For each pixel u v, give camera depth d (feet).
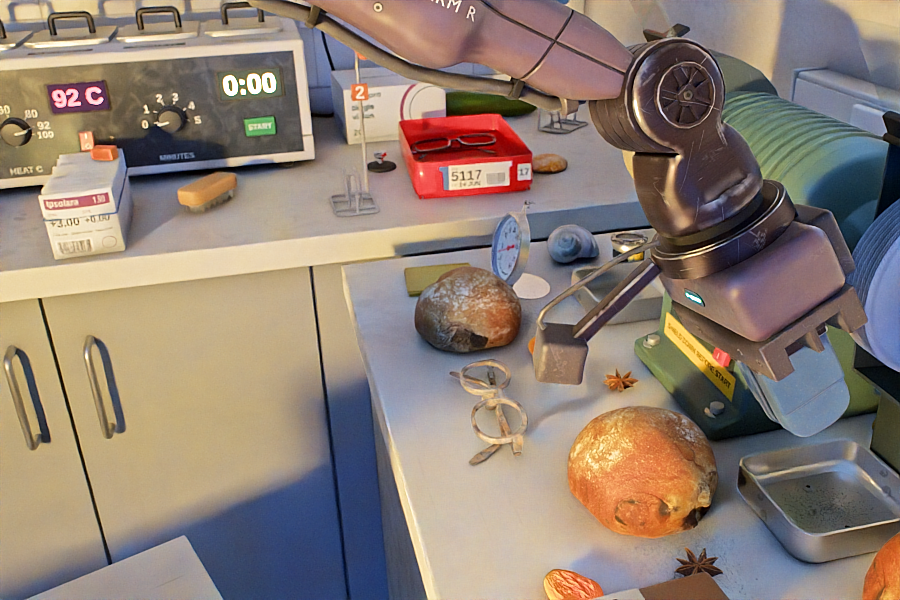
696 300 1.415
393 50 1.220
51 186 3.404
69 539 3.945
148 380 3.714
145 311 3.584
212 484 4.002
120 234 3.436
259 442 3.968
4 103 3.972
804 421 1.472
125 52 4.006
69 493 3.848
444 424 2.299
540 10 1.211
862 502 1.948
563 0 4.790
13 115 4.001
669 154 1.325
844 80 3.089
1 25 4.276
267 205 3.921
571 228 3.230
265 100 4.238
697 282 1.369
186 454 3.905
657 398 2.383
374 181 4.192
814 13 3.320
